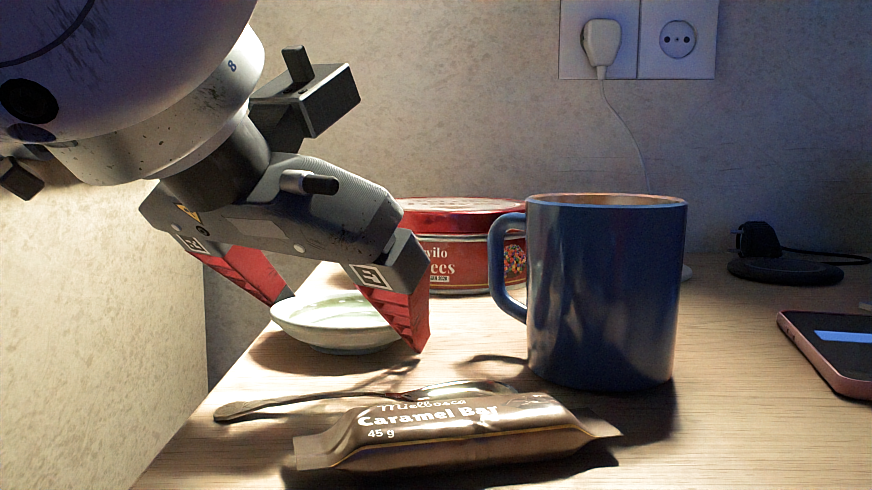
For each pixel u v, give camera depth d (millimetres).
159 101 120
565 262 342
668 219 335
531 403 278
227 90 278
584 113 778
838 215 796
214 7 107
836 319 456
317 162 324
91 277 515
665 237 336
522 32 765
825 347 394
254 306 807
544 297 354
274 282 442
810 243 801
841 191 792
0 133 121
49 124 119
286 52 358
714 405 333
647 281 336
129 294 581
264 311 808
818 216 796
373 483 257
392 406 276
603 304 337
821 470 268
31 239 436
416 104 776
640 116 779
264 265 434
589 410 302
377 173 786
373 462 250
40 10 104
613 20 732
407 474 256
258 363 394
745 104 778
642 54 760
